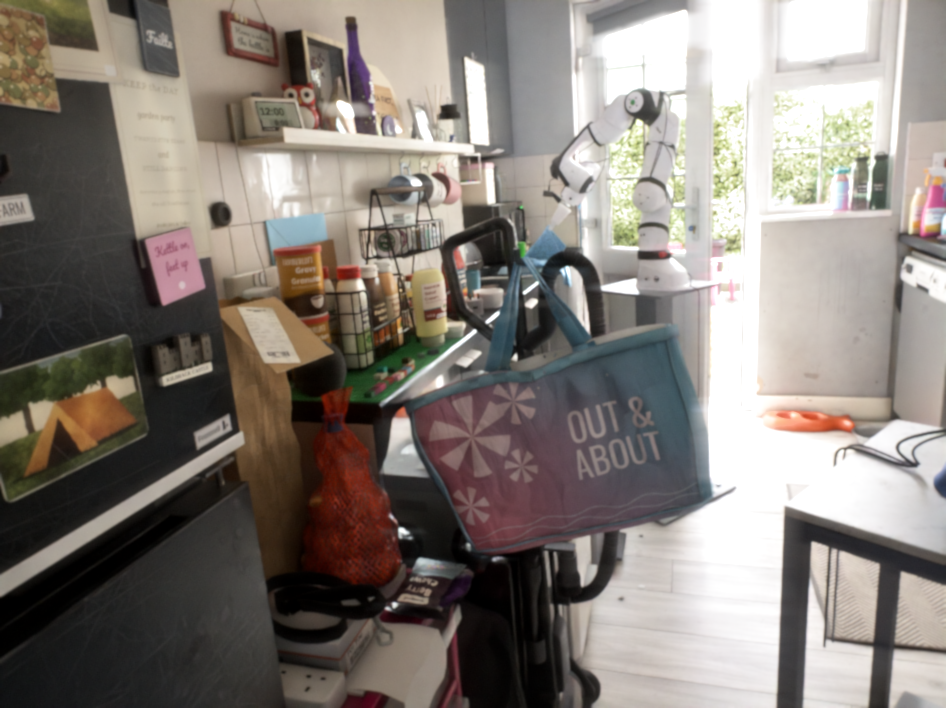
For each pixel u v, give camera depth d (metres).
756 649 1.835
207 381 0.696
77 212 0.547
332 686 0.906
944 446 1.172
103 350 0.570
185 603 0.666
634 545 2.388
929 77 2.929
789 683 1.073
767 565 2.211
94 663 0.564
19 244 0.500
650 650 1.862
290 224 1.460
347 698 0.935
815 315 3.292
